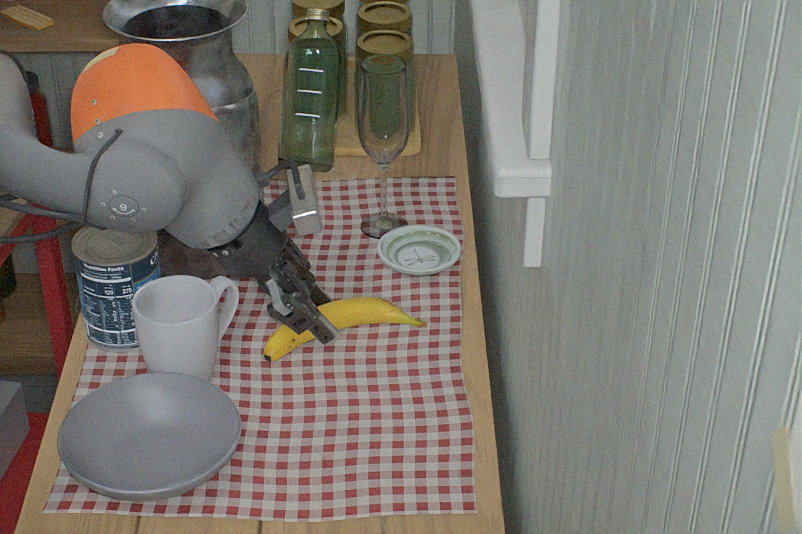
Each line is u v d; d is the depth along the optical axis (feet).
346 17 8.276
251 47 8.377
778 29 1.548
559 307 3.471
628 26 2.491
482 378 4.725
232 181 4.401
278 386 4.675
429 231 5.351
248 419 4.534
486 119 3.912
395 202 5.640
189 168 4.225
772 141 1.575
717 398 1.837
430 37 8.358
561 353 3.434
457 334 4.916
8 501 6.988
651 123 2.283
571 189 3.247
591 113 2.935
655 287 2.253
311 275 4.900
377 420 4.535
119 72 4.204
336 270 5.241
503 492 5.072
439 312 5.023
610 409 2.699
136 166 4.096
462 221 5.526
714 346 1.853
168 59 4.310
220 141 4.366
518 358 4.512
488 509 4.208
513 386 4.684
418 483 4.290
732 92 1.754
